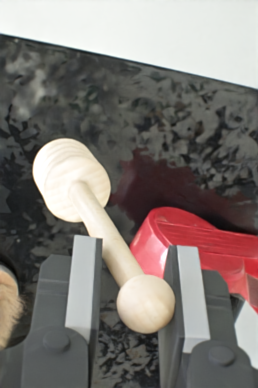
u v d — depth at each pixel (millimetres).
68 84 464
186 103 483
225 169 512
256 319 583
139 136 489
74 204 230
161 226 480
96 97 471
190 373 148
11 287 506
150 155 497
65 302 171
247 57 474
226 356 151
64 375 143
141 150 494
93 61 459
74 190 235
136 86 472
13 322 519
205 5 452
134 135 488
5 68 452
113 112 478
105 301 550
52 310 168
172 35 459
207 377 147
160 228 477
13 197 496
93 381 588
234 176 515
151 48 461
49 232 514
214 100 485
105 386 593
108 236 198
